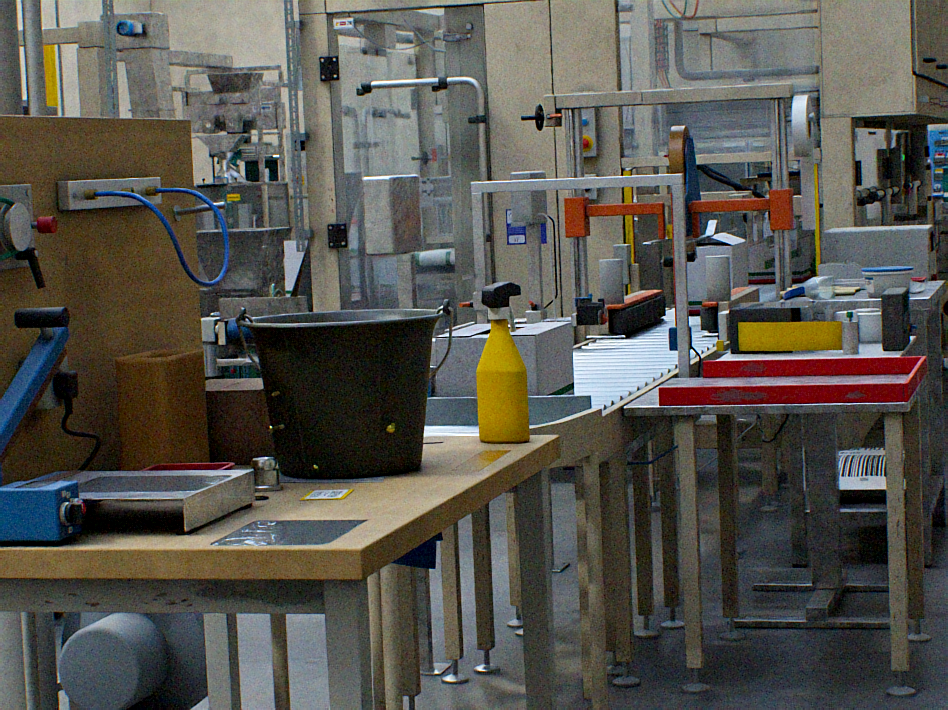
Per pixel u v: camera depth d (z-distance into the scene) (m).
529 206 7.273
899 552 5.515
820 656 6.016
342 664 2.855
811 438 6.585
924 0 9.420
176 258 3.921
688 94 7.914
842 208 9.017
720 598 6.859
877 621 6.330
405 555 4.024
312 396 3.412
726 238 8.771
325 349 3.391
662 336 7.748
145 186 3.746
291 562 2.830
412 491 3.279
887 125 10.699
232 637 4.010
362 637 2.857
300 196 9.521
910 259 8.112
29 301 3.369
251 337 9.890
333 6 9.462
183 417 3.541
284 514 3.112
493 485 3.436
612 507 5.744
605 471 5.864
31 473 3.364
